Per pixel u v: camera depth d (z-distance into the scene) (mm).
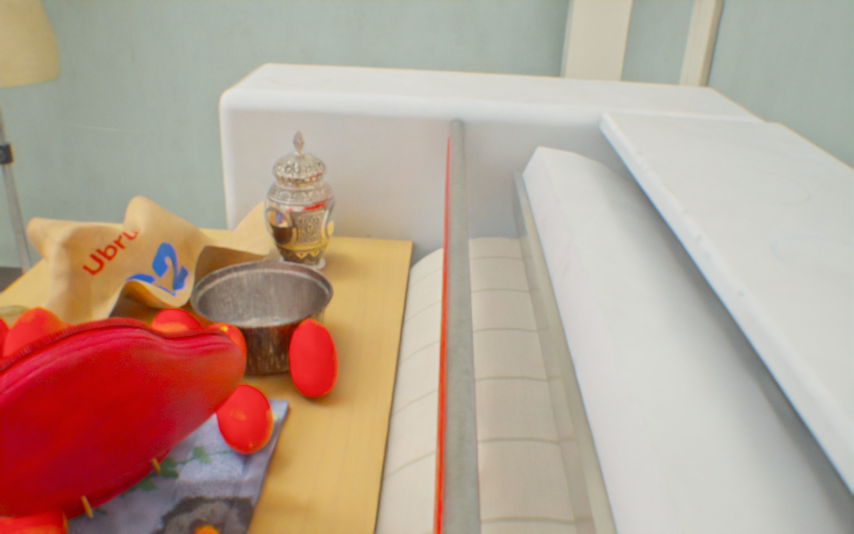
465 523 175
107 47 2020
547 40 1937
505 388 362
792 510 203
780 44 663
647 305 305
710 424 232
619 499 220
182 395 269
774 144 470
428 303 474
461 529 173
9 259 2356
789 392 228
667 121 514
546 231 409
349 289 510
